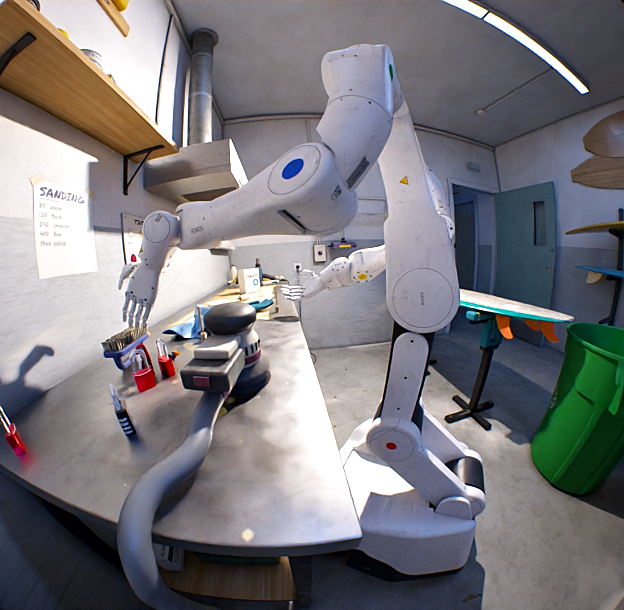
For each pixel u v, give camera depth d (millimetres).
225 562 413
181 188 857
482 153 2051
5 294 240
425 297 392
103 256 557
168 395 355
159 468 165
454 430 1080
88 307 492
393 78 225
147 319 474
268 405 327
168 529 128
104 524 125
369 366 2090
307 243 2342
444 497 418
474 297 1115
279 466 212
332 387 1808
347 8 632
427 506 490
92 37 244
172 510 149
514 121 1295
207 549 126
